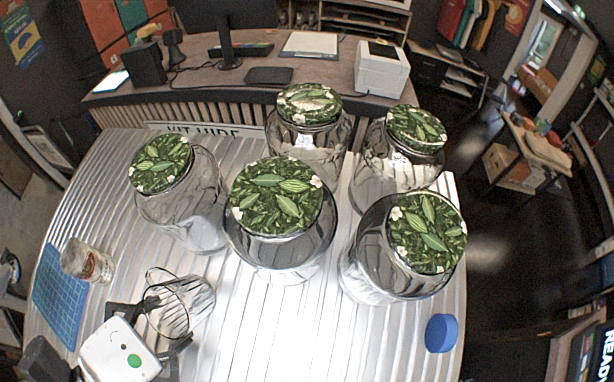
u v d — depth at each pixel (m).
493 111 2.214
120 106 0.739
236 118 0.744
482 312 1.015
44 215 1.302
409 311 0.341
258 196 0.217
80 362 0.115
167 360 0.209
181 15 0.544
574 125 1.715
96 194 0.466
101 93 0.708
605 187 1.036
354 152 0.792
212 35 0.934
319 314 0.355
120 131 0.602
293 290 0.367
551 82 2.180
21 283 0.841
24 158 0.938
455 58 1.881
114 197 0.461
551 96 1.960
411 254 0.185
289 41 0.823
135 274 0.362
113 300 0.324
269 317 0.341
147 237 0.408
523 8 1.082
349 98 0.598
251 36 0.883
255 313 0.343
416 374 0.272
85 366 0.118
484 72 1.989
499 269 1.161
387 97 0.612
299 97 0.303
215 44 0.851
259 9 0.536
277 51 0.772
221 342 0.320
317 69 0.688
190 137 0.563
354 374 0.284
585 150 1.499
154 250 0.394
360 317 0.340
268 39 0.851
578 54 0.988
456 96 2.284
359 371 0.288
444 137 0.269
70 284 0.318
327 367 0.302
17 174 1.294
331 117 0.284
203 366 0.283
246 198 0.215
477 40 1.502
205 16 0.559
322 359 0.301
